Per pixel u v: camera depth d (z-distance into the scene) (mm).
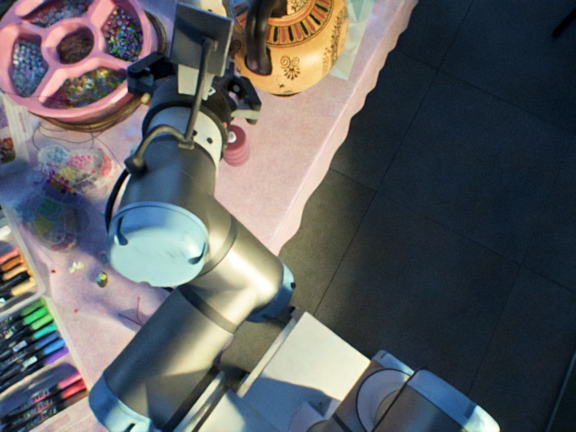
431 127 1500
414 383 315
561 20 1605
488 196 1445
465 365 1321
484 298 1368
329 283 1377
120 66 673
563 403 1271
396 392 358
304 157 673
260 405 681
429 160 1472
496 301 1366
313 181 788
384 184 1451
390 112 1512
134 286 625
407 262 1392
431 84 1539
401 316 1353
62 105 683
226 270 278
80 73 685
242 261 285
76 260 633
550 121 1510
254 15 449
